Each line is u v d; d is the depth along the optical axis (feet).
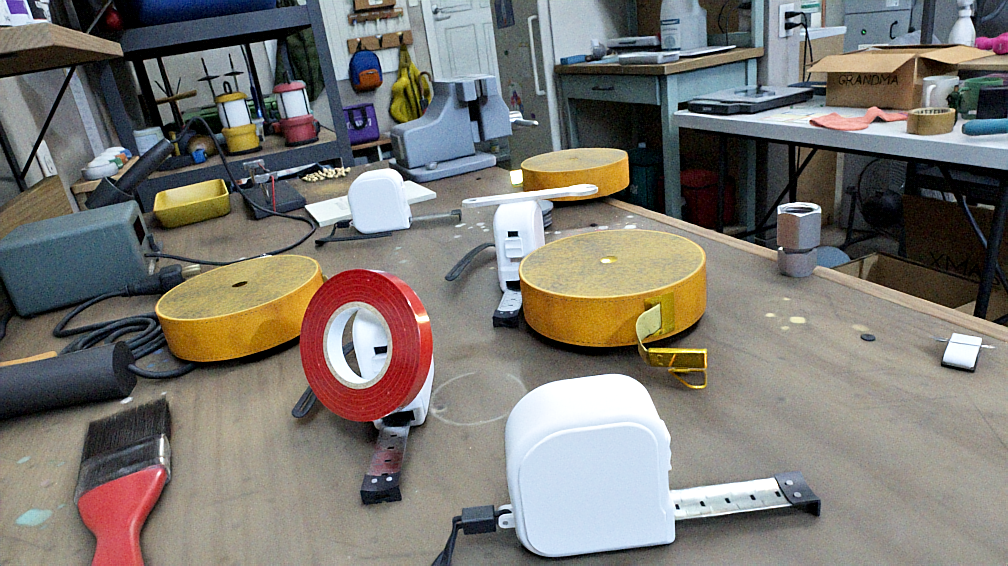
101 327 1.720
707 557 0.760
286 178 5.694
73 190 3.761
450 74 16.657
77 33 1.998
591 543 0.772
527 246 1.537
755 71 7.790
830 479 0.848
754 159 8.204
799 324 1.244
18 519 1.016
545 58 9.561
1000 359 1.038
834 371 1.079
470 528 0.808
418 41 15.780
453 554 0.824
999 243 4.661
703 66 7.394
